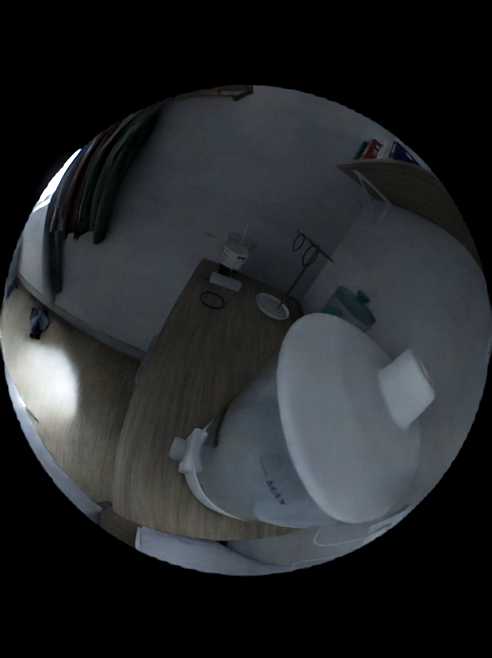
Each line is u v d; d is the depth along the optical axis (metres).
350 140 0.293
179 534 0.108
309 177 0.480
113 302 0.843
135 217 0.575
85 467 0.423
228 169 0.479
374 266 0.436
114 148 0.198
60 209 0.308
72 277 0.717
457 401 0.101
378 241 0.427
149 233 0.631
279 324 0.586
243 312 0.546
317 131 0.309
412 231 0.282
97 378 0.855
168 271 0.747
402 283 0.326
